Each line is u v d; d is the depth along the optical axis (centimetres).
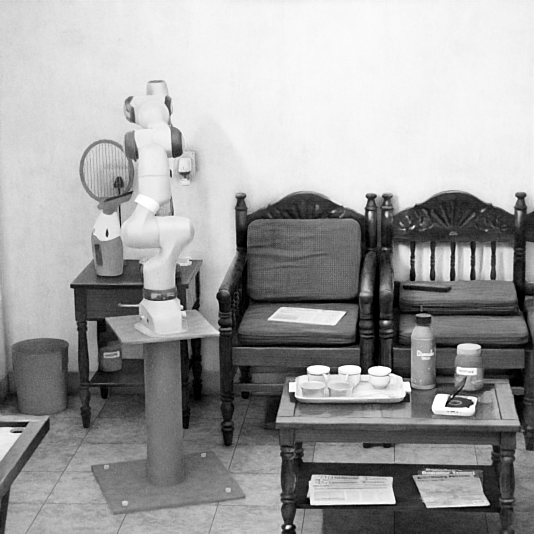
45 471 546.9
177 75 602.9
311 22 593.3
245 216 607.2
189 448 567.3
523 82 591.3
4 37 605.6
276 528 490.8
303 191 603.7
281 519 498.1
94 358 633.5
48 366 604.5
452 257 603.9
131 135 517.1
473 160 600.1
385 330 552.2
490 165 599.9
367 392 486.7
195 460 550.9
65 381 613.8
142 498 515.6
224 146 607.7
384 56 593.8
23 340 621.5
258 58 598.4
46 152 614.9
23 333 633.7
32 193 619.4
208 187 612.2
